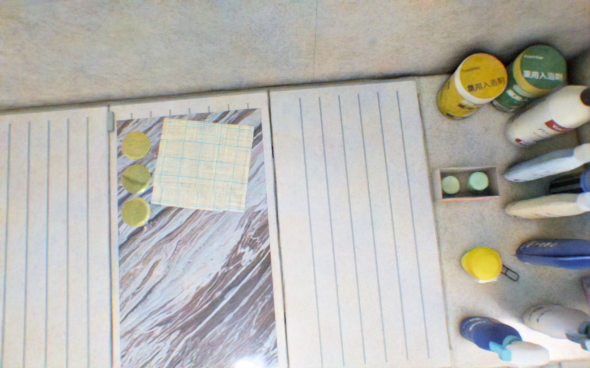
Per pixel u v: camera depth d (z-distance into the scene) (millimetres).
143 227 893
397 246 885
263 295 871
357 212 897
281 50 780
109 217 902
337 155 915
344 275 877
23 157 919
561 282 886
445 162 926
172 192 902
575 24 772
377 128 924
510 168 891
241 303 868
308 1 624
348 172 910
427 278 875
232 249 885
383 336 858
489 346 755
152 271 879
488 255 805
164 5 601
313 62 847
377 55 838
